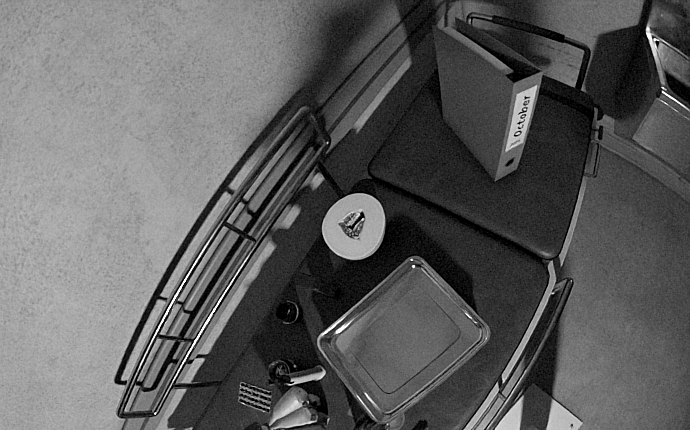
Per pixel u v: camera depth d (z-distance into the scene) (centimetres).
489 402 51.3
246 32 47.5
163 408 68.1
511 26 68.4
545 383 95.1
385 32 80.7
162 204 50.9
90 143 33.3
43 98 22.4
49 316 33.3
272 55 55.5
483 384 47.7
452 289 53.2
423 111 79.5
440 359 52.9
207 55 43.9
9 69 14.4
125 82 33.9
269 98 61.1
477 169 66.7
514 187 61.5
